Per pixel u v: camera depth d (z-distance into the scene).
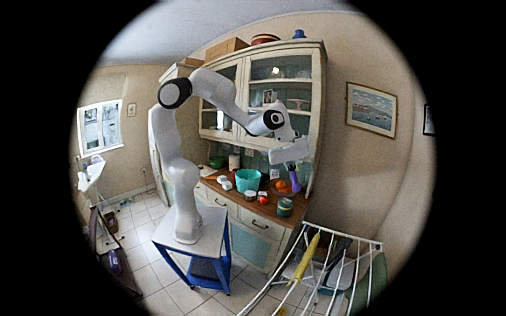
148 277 0.630
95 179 0.650
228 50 0.854
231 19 0.818
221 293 0.747
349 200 0.846
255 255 0.967
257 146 0.950
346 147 0.804
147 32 0.605
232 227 1.038
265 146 0.890
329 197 0.955
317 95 0.612
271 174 1.126
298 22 0.660
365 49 0.446
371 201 0.717
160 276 0.715
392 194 0.580
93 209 0.463
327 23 0.521
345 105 0.731
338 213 0.919
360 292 0.205
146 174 2.096
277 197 0.927
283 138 0.587
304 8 0.516
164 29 0.700
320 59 0.520
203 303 0.594
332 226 0.966
